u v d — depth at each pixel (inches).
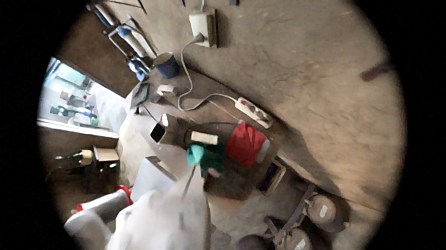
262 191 38.03
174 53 17.15
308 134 12.88
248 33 6.49
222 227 34.08
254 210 36.64
